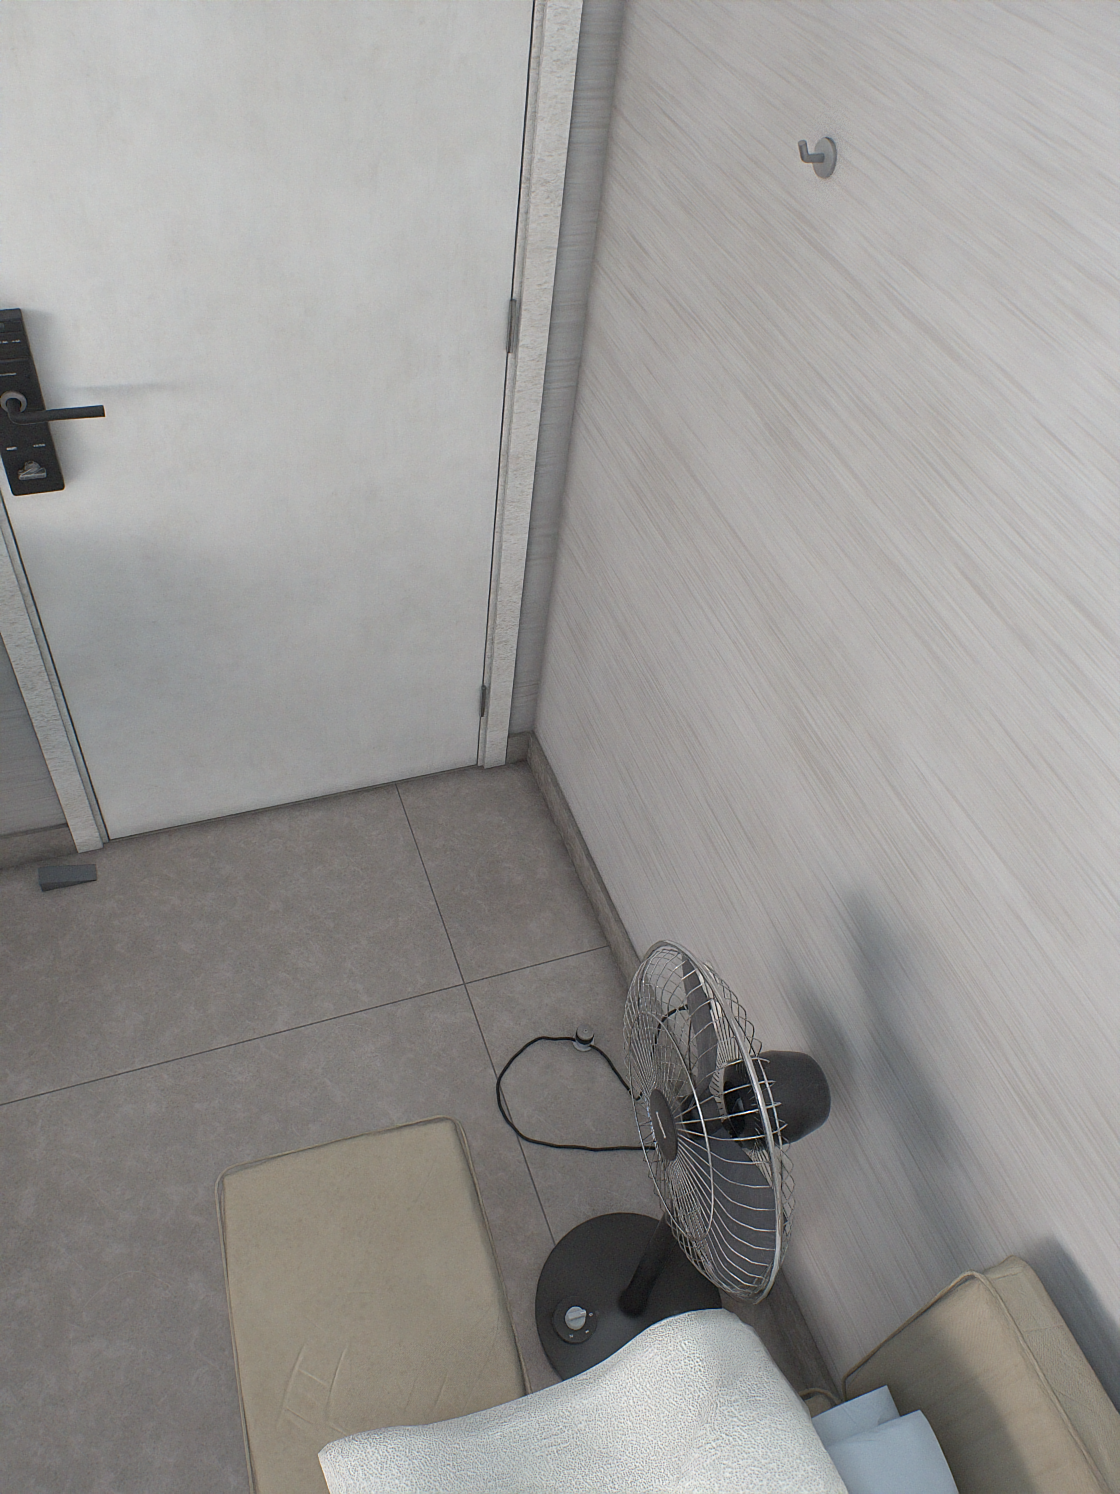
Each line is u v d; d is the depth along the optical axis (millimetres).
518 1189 1983
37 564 1834
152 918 2265
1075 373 923
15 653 1931
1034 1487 1072
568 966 2290
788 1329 1837
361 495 1956
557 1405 1129
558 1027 2198
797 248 1254
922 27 1005
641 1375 1129
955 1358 1171
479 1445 1093
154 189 1484
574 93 1580
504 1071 2121
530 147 1615
